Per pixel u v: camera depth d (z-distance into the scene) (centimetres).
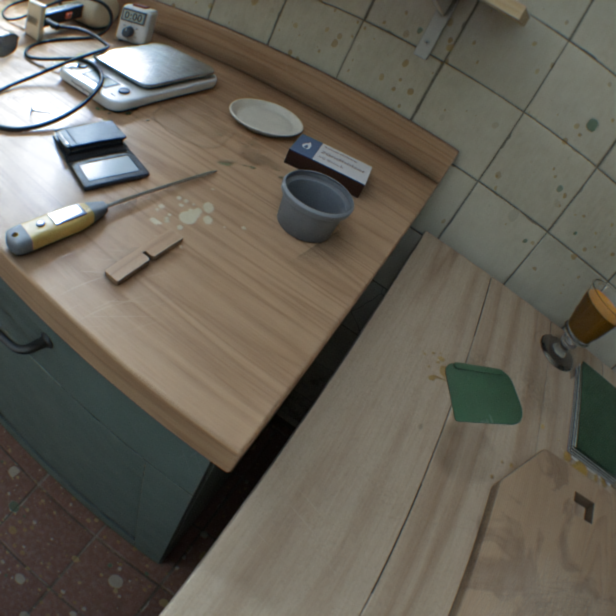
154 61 64.5
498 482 47.3
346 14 68.7
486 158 72.4
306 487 41.0
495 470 50.0
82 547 90.8
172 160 53.5
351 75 74.9
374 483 43.7
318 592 34.0
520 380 62.9
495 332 68.3
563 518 45.9
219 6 76.8
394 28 66.8
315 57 75.7
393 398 52.2
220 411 34.4
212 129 61.8
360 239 56.3
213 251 45.6
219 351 38.1
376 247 56.5
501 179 73.1
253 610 31.1
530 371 65.3
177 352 36.4
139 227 44.0
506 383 60.9
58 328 36.5
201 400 34.4
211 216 49.1
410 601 35.7
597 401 63.2
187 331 38.1
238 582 32.5
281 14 73.3
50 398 59.4
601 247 70.0
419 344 59.9
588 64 55.3
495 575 38.2
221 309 41.1
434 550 40.4
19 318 47.5
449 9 59.5
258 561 34.4
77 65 58.1
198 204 49.6
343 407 48.8
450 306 68.1
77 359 44.1
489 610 35.2
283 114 71.1
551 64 58.5
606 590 39.8
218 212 49.9
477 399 56.6
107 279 38.3
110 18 72.2
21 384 64.7
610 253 69.6
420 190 72.2
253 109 69.1
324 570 35.7
